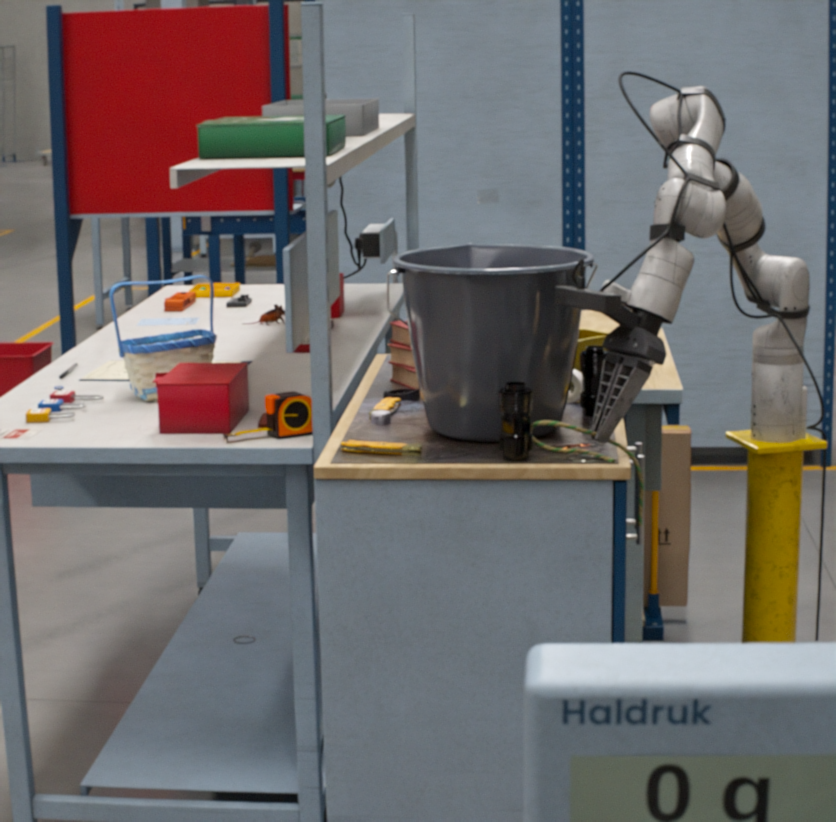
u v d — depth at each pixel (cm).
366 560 261.3
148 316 450.6
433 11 625.5
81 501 362.0
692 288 639.6
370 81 632.7
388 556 260.9
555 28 623.5
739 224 298.1
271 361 385.3
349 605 263.0
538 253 285.4
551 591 260.2
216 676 393.0
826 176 627.1
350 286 495.9
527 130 632.1
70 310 670.6
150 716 369.6
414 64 481.8
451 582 261.0
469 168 636.7
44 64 2398.2
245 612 436.9
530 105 630.1
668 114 283.3
